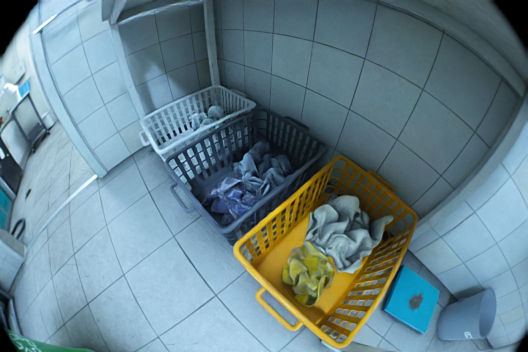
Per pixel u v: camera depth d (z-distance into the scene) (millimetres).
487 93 166
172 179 882
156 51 691
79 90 490
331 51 481
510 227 198
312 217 624
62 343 252
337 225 585
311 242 661
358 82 490
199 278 620
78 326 371
